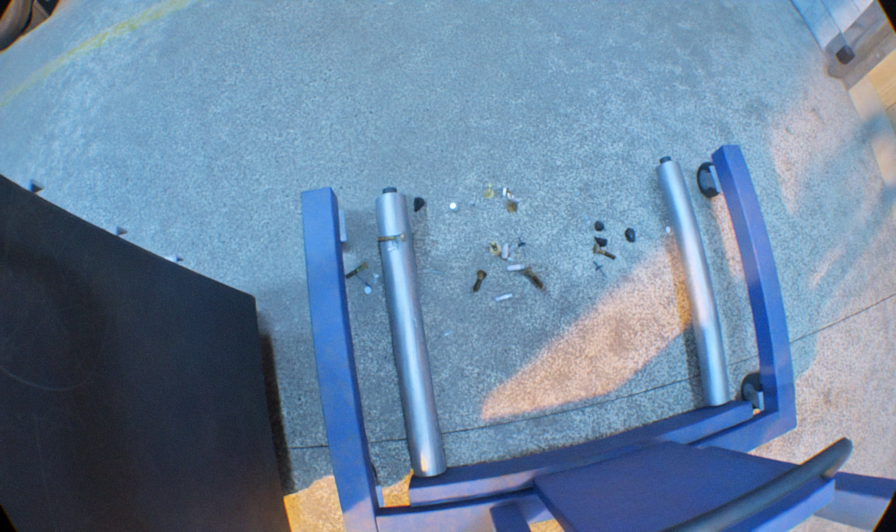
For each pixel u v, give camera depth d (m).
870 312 0.926
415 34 1.101
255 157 1.020
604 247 0.970
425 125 1.035
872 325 0.917
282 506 0.675
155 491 0.350
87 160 1.033
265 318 0.934
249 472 0.592
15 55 1.198
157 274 0.456
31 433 0.204
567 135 1.032
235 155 1.022
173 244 0.971
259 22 1.125
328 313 0.763
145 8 1.177
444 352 0.920
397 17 1.117
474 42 1.095
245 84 1.072
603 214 0.987
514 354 0.919
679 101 1.064
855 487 0.288
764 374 0.772
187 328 0.511
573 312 0.938
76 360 0.285
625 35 1.113
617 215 0.987
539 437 0.879
